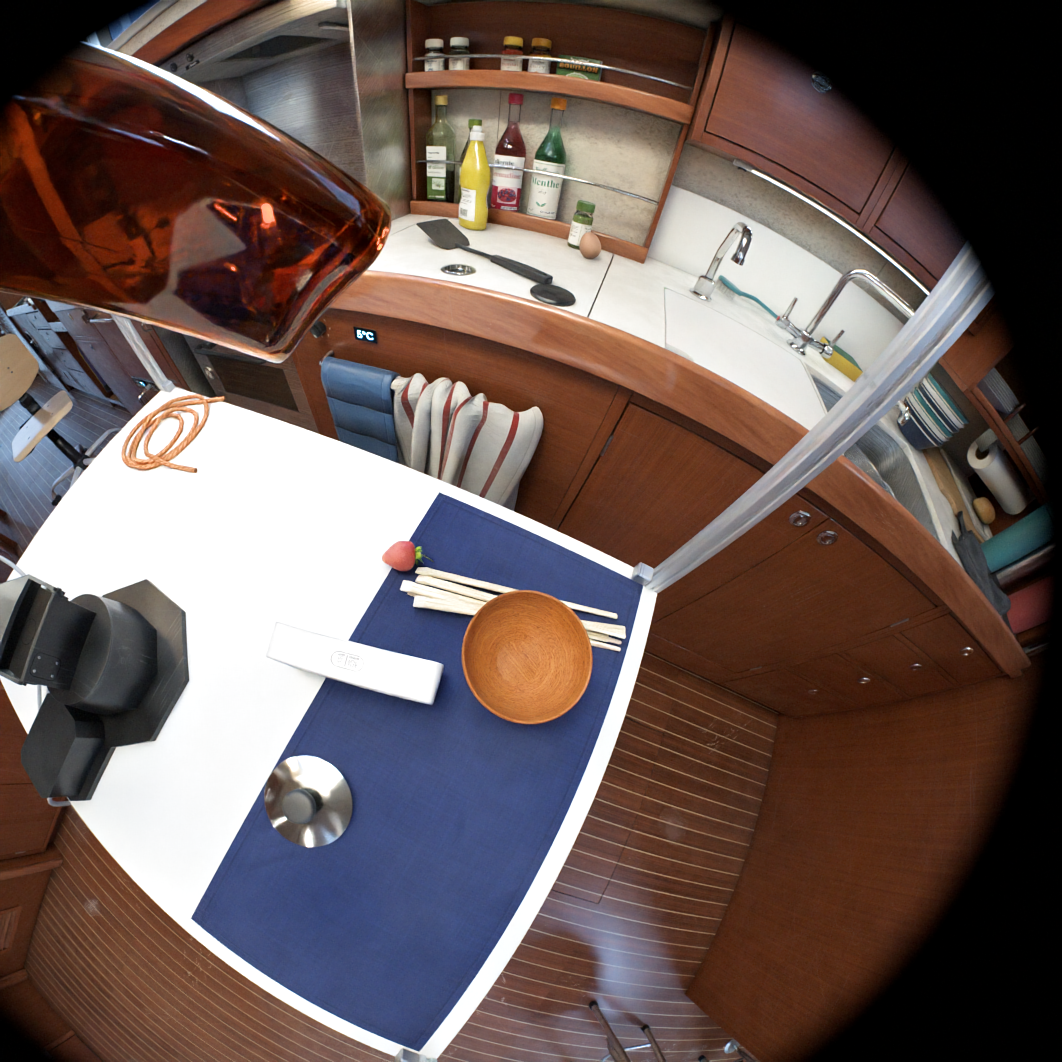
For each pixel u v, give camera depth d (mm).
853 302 350
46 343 1340
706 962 565
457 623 357
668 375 337
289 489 434
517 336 398
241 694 325
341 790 279
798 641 573
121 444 496
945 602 239
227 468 454
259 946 211
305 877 249
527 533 402
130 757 287
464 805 282
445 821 276
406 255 498
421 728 314
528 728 312
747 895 624
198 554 395
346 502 423
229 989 581
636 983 586
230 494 434
